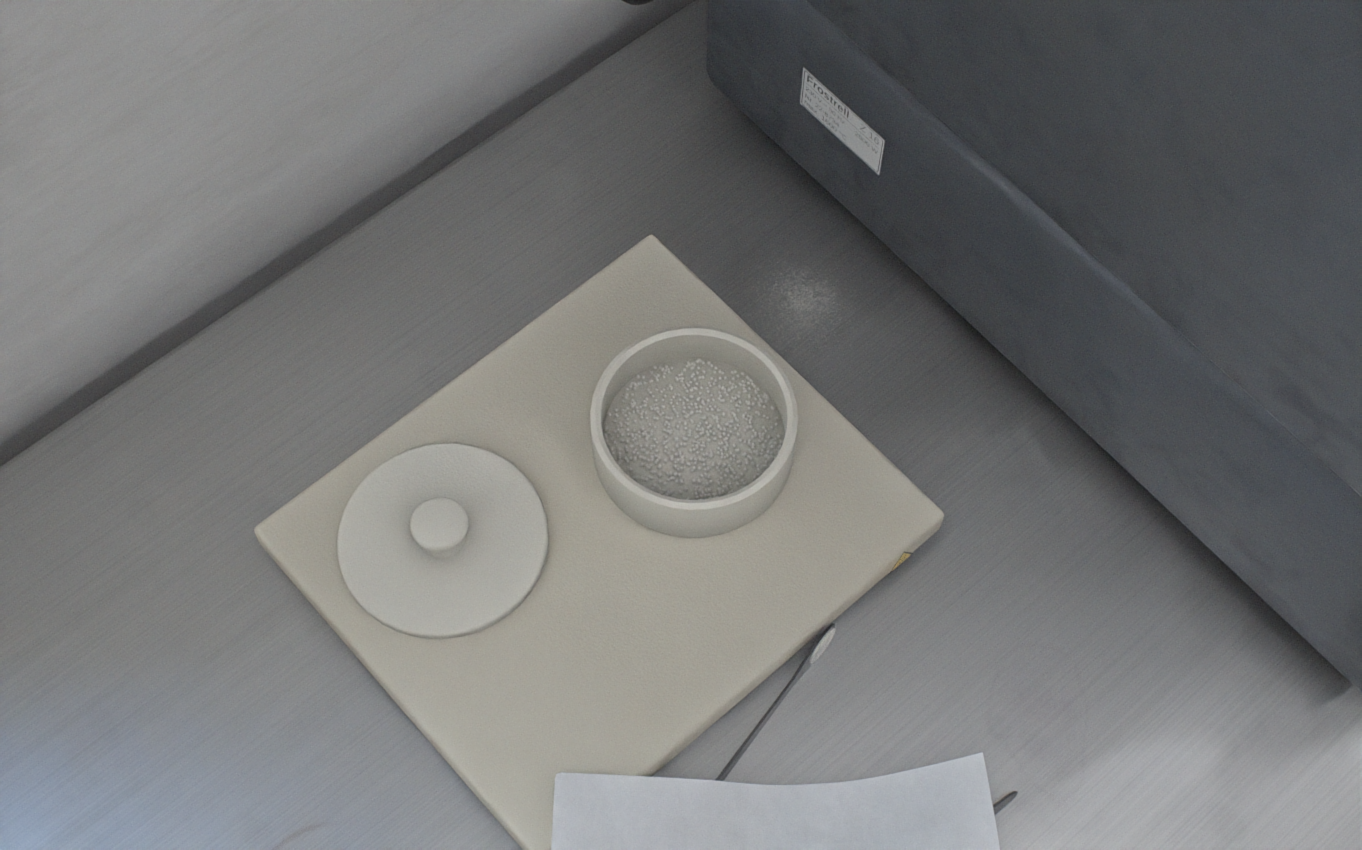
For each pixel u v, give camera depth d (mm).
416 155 1075
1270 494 853
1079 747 903
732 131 1071
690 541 918
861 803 886
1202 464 885
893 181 959
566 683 883
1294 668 923
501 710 877
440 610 891
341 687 912
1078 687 917
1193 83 722
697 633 896
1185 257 796
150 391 987
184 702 907
